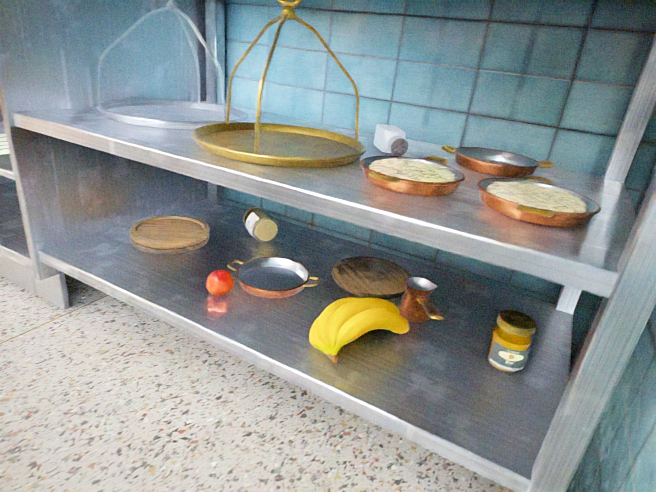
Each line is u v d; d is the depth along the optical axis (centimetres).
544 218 57.9
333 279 106.6
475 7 98.0
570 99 95.0
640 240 44.1
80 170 108.0
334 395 72.3
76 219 110.8
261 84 68.4
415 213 58.0
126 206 122.9
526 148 102.1
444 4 100.8
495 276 115.2
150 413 88.8
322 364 77.4
